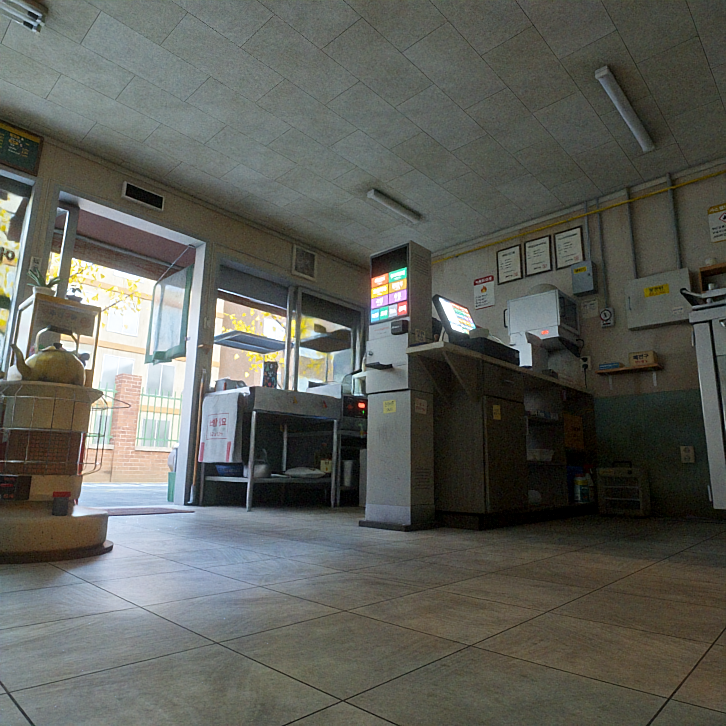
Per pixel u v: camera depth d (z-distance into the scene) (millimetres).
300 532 2351
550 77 2819
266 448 4380
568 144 3401
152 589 1195
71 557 1536
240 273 4611
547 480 3383
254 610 1041
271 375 4760
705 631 930
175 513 3156
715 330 1716
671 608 1093
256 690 662
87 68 2801
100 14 2456
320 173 3804
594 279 3921
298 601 1121
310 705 622
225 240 4343
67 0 2377
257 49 2668
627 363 3724
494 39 2576
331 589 1240
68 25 2518
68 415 1688
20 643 804
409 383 2628
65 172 3456
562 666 760
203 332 4081
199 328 4057
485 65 2748
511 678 714
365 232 4744
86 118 3216
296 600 1129
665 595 1212
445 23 2489
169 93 2995
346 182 3919
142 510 3225
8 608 997
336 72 2820
